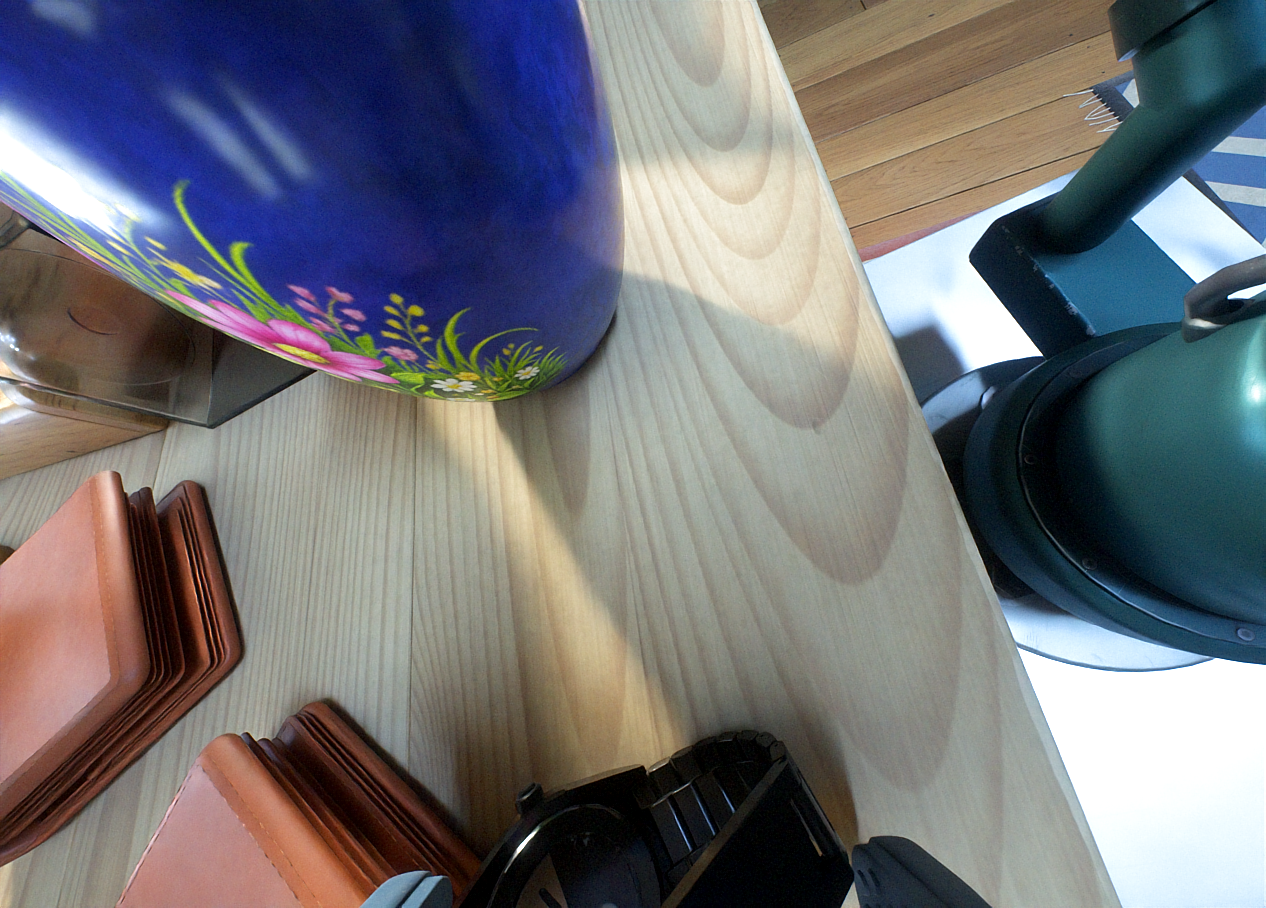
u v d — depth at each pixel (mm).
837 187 954
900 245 869
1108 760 176
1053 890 70
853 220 921
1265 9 93
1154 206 225
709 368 114
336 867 81
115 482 140
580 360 108
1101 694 182
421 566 125
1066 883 69
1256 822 160
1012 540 132
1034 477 127
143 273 50
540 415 126
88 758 125
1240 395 77
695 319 119
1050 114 851
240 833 84
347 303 55
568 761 98
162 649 126
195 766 93
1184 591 102
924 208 880
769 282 115
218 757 93
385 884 60
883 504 92
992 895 72
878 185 925
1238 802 162
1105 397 110
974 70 928
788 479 100
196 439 177
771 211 121
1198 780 167
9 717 117
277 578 142
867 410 98
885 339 102
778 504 99
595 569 108
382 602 126
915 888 53
